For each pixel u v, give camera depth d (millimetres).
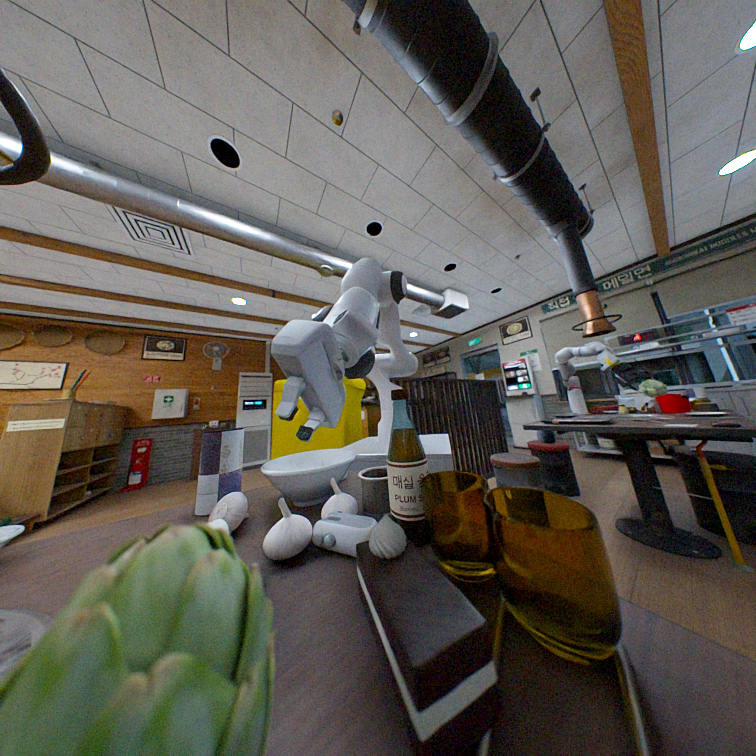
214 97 1120
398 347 831
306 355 230
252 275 2517
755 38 1065
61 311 2865
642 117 1285
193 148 1319
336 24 937
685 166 1661
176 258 2172
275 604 190
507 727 108
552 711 112
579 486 1971
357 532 245
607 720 108
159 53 975
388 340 819
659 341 2651
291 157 1404
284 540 243
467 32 792
